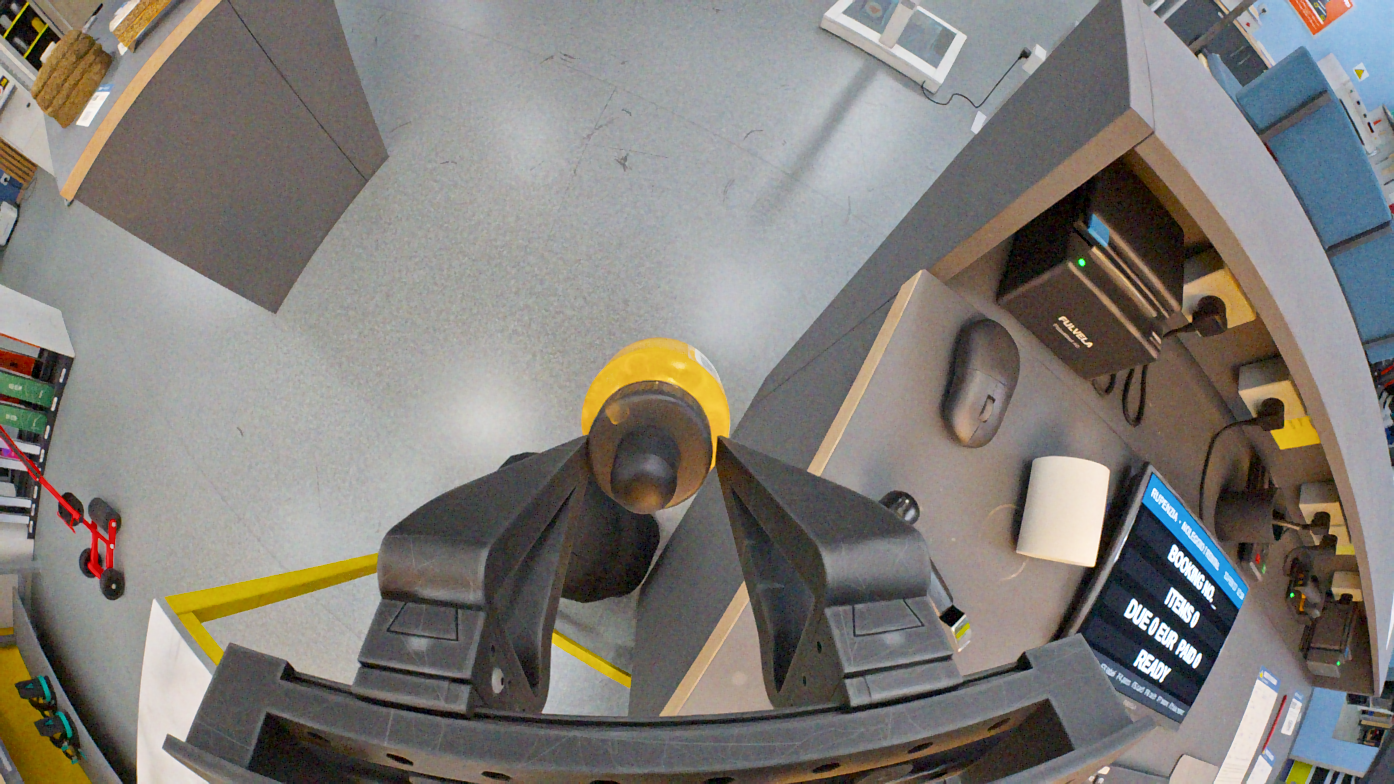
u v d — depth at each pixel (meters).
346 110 0.932
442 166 1.231
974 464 0.376
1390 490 0.235
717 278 1.291
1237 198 0.174
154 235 0.548
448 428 1.138
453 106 1.264
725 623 0.350
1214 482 0.431
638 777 0.050
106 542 0.764
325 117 0.879
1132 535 0.351
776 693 0.096
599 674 1.103
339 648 0.997
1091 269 0.304
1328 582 0.461
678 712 0.318
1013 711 0.057
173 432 0.969
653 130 1.336
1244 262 0.172
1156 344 0.306
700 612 0.458
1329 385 0.179
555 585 0.106
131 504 0.885
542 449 1.166
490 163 1.252
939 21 1.538
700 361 0.164
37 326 0.617
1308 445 0.361
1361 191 0.462
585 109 1.319
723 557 0.512
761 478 0.107
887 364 0.377
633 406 0.131
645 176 1.308
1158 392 0.428
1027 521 0.347
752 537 0.119
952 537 0.364
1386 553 0.216
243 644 0.927
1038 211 0.266
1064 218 0.330
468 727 0.051
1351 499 0.185
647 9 1.420
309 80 0.751
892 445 0.368
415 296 1.170
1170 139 0.164
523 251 1.229
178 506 0.941
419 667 0.055
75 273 0.879
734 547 0.493
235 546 0.974
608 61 1.359
